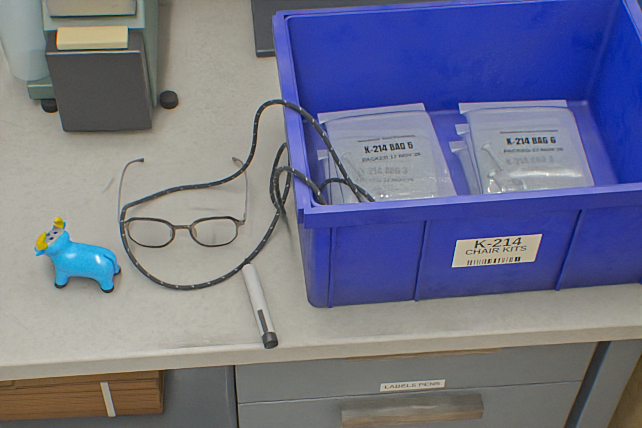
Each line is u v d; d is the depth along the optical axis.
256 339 1.157
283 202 1.235
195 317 1.174
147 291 1.195
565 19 1.280
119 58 1.247
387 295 1.177
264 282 1.206
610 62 1.304
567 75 1.351
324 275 1.136
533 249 1.139
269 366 1.260
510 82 1.349
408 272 1.148
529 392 1.360
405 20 1.254
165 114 1.373
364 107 1.355
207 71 1.426
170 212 1.269
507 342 1.185
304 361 1.258
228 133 1.354
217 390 1.924
